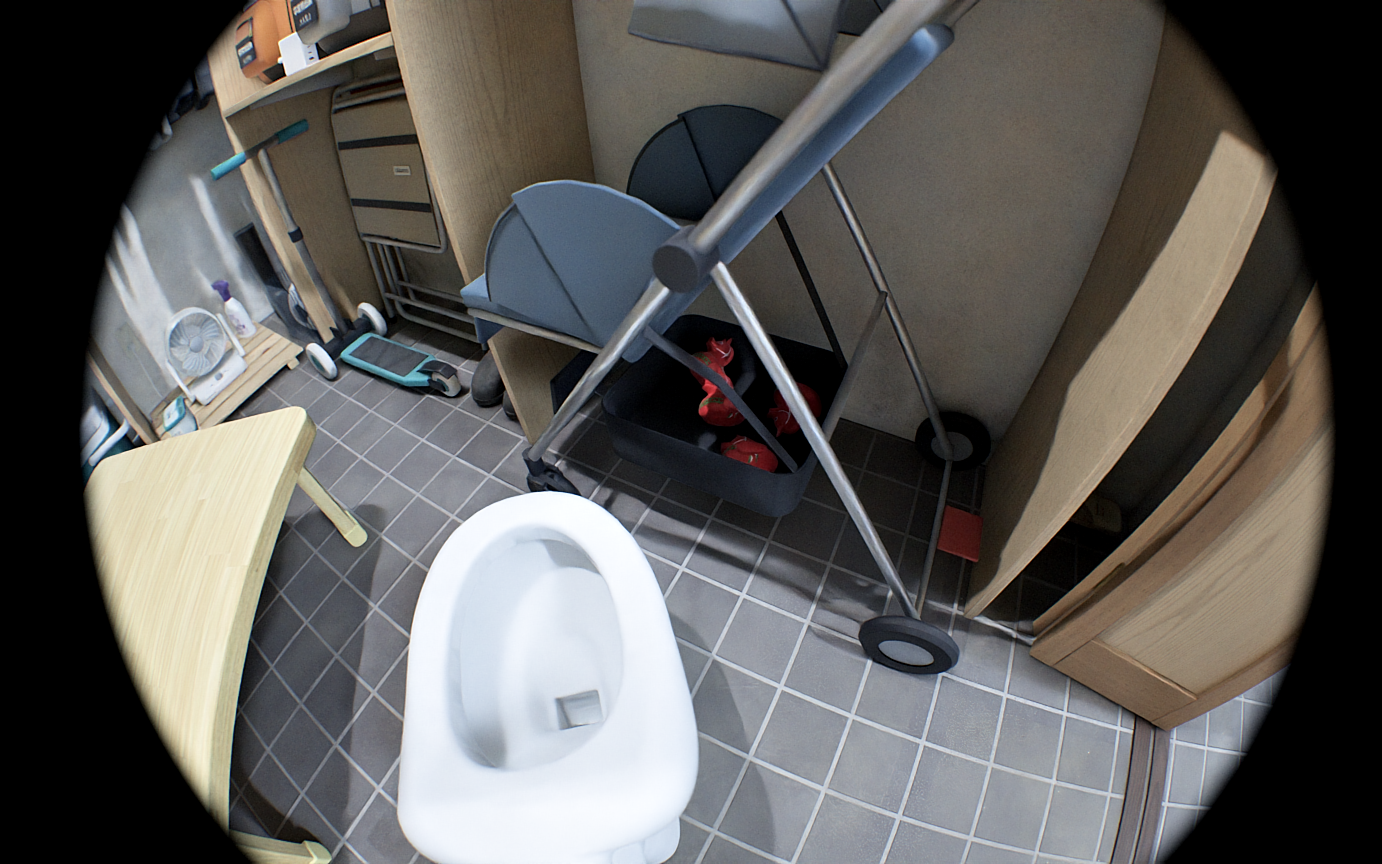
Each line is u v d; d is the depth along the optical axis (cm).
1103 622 54.3
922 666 68.7
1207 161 28.4
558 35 68.4
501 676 54.5
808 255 84.3
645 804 30.2
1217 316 53.4
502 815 28.7
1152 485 78.1
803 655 72.6
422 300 148.3
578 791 30.5
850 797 57.9
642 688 40.6
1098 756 55.8
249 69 65.0
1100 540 82.5
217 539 51.5
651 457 75.3
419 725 37.6
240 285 138.0
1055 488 55.1
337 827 50.6
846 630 75.0
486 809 29.1
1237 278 48.0
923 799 56.4
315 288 121.2
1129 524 83.7
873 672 70.1
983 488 92.3
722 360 87.6
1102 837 46.7
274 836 46.5
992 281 71.4
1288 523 30.2
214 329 111.8
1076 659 61.5
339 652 71.1
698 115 66.5
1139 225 44.5
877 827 54.5
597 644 59.6
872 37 22.1
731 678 70.6
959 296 76.0
